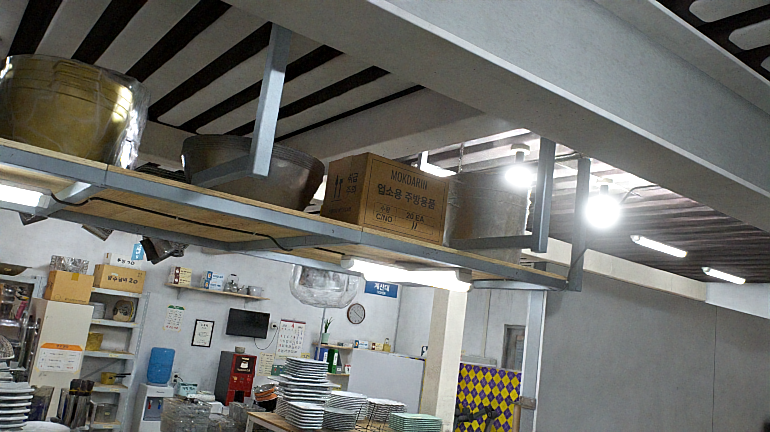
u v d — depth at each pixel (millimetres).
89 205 1766
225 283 8204
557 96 1305
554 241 4820
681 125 1743
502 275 1864
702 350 2748
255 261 8469
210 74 2520
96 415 6922
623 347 2419
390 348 9410
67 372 4959
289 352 8653
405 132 2293
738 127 1935
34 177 1434
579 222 2050
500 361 7932
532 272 1940
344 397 3904
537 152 2899
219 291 7879
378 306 9577
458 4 1278
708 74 1849
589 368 2291
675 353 2624
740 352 2940
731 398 2861
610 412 2343
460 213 2008
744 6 1519
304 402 3728
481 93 1342
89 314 5083
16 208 1851
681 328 2664
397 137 2330
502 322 8043
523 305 7827
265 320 8393
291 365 3815
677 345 2637
